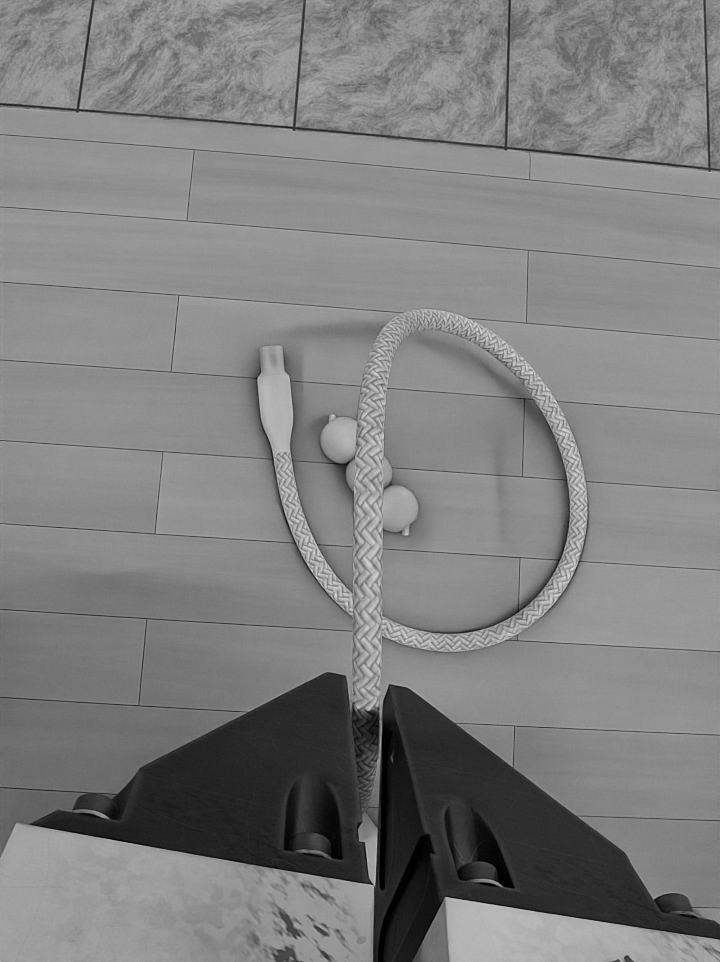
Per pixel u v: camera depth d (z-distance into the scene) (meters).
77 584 0.240
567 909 0.099
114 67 1.215
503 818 0.117
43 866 0.085
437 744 0.136
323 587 0.241
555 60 1.266
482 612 0.246
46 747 0.232
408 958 0.103
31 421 0.246
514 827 0.115
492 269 0.263
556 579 0.244
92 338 0.251
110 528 0.243
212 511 0.246
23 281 0.253
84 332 0.251
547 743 0.242
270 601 0.243
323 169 0.265
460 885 0.099
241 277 0.257
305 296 0.258
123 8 1.231
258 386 0.244
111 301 0.254
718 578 0.253
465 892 0.097
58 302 0.252
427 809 0.115
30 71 1.206
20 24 1.216
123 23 1.227
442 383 0.257
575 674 0.245
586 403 0.259
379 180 0.266
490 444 0.255
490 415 0.256
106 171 0.260
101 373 0.250
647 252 0.268
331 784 0.115
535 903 0.098
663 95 1.269
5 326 0.250
